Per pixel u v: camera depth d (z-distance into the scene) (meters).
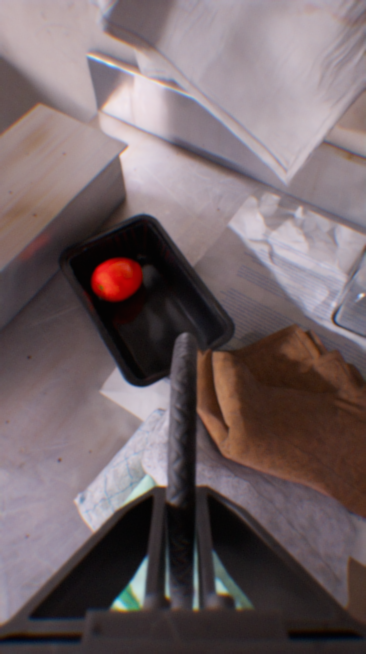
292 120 0.348
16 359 0.517
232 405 0.399
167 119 0.644
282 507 0.376
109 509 0.407
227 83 0.349
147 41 0.351
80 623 0.080
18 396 0.496
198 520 0.097
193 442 0.109
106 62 0.627
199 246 0.586
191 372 0.118
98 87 0.674
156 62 0.361
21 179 0.531
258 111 0.360
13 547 0.426
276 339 0.498
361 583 0.406
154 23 0.340
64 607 0.090
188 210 0.615
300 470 0.388
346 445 0.430
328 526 0.387
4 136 0.566
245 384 0.424
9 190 0.523
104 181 0.560
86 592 0.095
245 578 0.105
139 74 0.611
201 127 0.619
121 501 0.410
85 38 0.639
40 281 0.548
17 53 0.748
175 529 0.106
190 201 0.622
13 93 0.843
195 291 0.508
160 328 0.529
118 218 0.611
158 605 0.054
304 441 0.400
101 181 0.555
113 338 0.492
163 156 0.664
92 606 0.099
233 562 0.108
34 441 0.472
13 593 0.408
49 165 0.541
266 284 0.555
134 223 0.547
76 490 0.448
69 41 0.661
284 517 0.372
